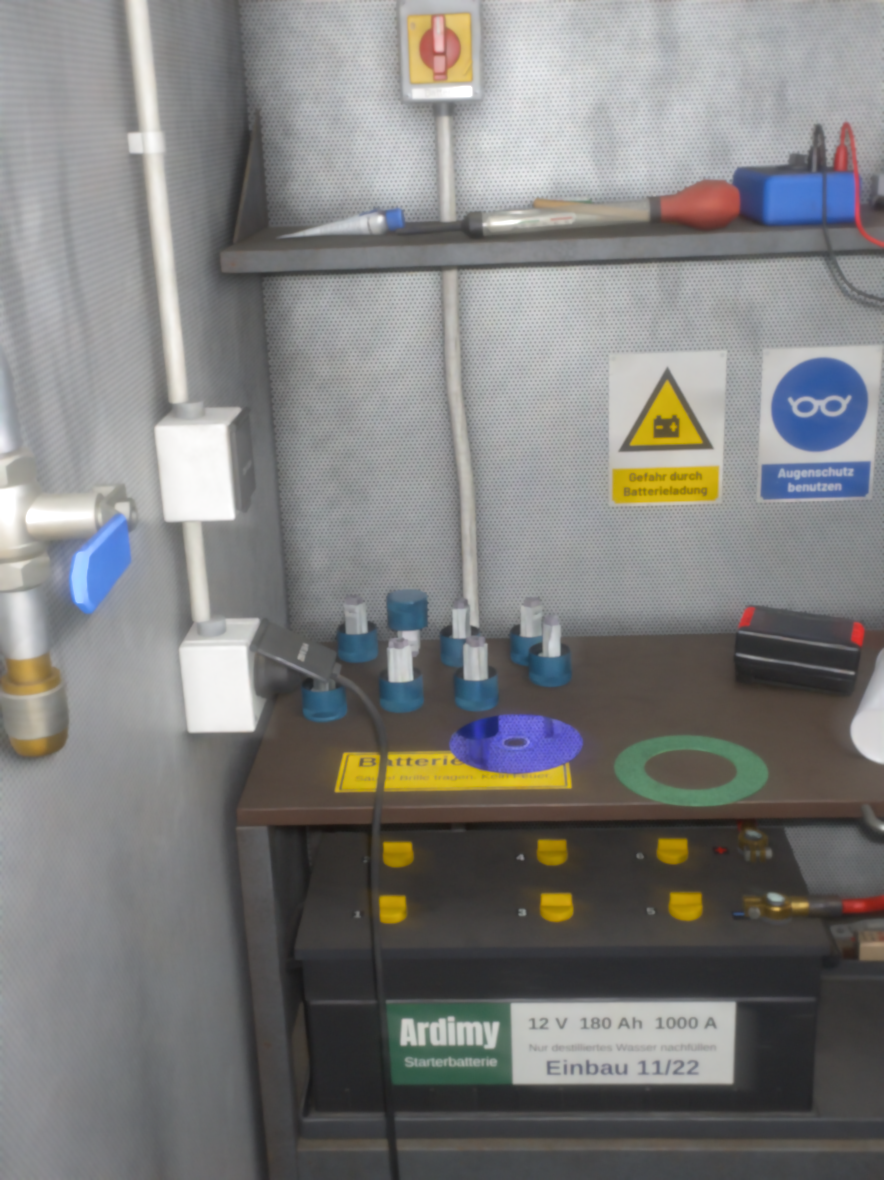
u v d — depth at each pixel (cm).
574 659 155.0
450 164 144.8
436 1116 138.3
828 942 130.1
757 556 159.8
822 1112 138.9
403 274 150.5
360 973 133.4
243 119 142.8
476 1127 136.9
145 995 97.4
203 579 109.7
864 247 121.8
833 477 156.2
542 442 156.2
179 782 108.5
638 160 145.6
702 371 152.7
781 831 149.9
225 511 104.8
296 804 125.0
